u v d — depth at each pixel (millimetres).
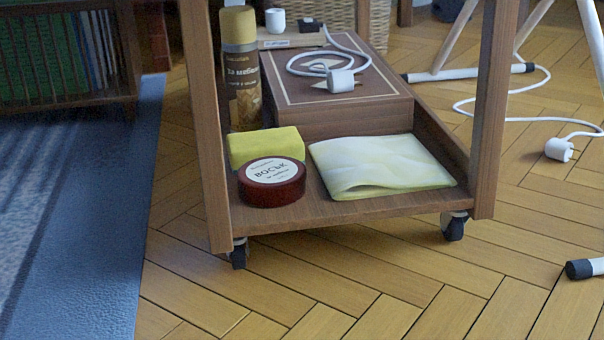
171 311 772
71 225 949
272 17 1218
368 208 790
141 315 767
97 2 1182
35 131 1285
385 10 1597
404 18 1915
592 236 883
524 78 1478
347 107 961
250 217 782
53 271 845
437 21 1984
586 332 712
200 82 668
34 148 1209
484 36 720
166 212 986
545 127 1222
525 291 780
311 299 782
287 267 844
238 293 798
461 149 867
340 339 718
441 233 904
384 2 1590
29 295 800
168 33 1978
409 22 1923
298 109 949
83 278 828
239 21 919
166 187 1061
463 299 771
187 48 650
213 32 1967
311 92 1008
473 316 743
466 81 1475
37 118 1349
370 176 829
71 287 812
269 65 1143
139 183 1063
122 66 1453
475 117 771
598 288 780
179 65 1673
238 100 975
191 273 840
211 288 810
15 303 787
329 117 963
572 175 1044
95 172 1107
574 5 2105
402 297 779
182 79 1567
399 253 863
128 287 807
